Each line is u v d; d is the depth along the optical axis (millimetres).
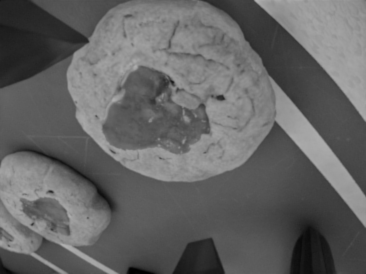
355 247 198
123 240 249
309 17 108
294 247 194
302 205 179
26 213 215
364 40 108
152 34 105
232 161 137
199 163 142
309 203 176
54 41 58
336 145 145
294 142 150
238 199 186
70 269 328
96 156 186
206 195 189
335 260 213
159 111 127
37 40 51
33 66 67
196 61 108
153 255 256
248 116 119
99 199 207
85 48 119
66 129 176
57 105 165
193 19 102
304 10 107
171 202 201
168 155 142
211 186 183
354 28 106
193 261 102
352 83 120
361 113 127
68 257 304
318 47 115
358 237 190
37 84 158
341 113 133
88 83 124
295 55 121
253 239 211
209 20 104
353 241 194
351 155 147
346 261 212
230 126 124
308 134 144
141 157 147
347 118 134
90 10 125
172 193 194
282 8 108
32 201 199
